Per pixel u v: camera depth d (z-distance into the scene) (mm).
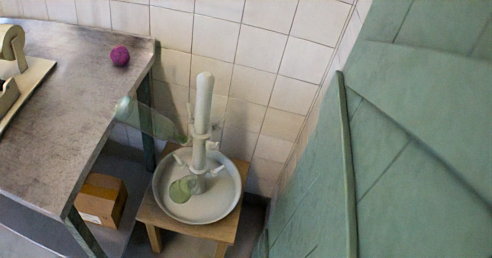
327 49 917
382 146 384
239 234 1526
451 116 224
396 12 408
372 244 342
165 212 1048
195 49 995
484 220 173
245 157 1371
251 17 881
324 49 919
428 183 263
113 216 1144
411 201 285
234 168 1233
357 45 523
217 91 1115
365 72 459
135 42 961
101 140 734
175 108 1214
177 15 910
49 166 642
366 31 534
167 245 1415
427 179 266
